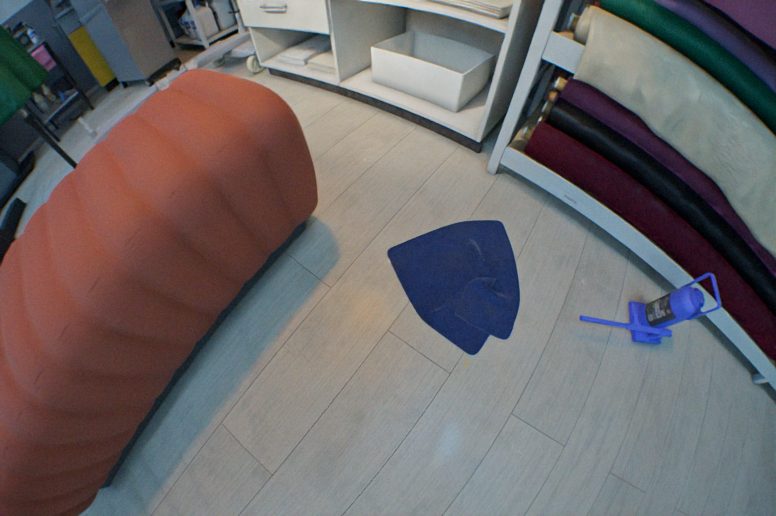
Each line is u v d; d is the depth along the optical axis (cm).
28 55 36.8
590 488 48.2
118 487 43.5
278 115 41.0
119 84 155.6
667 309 54.3
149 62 125.9
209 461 51.5
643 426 53.7
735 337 53.6
